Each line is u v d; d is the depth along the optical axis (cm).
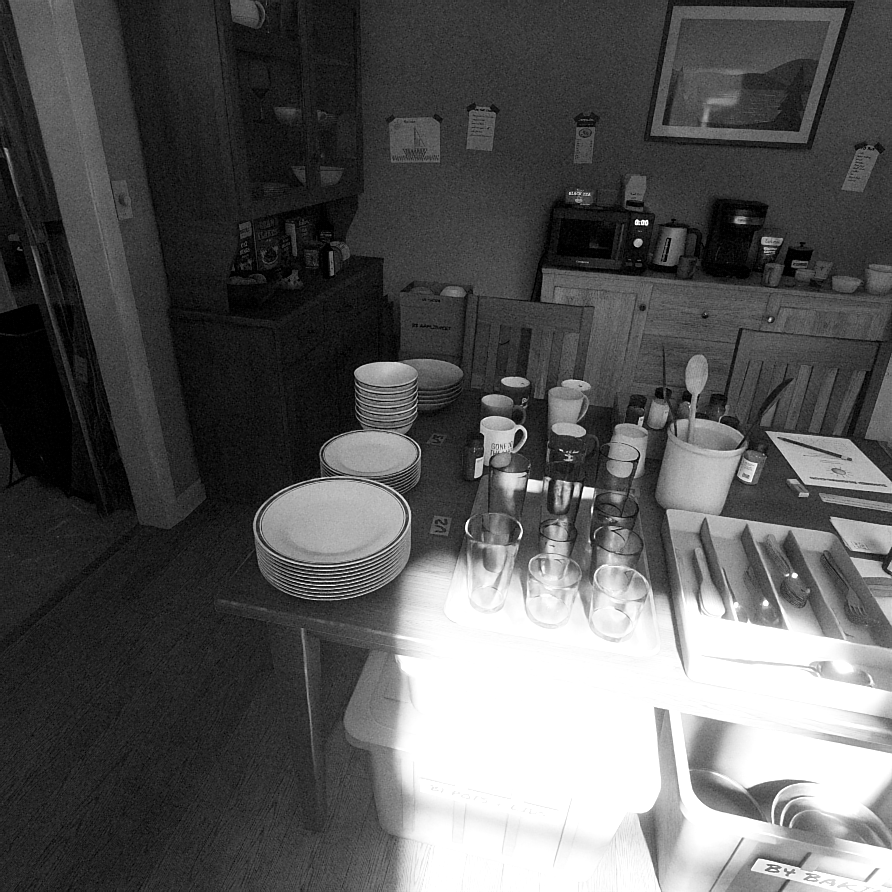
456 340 329.9
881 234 292.2
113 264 185.6
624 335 296.7
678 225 283.3
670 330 290.3
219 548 224.3
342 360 272.5
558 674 86.7
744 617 95.5
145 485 224.8
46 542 223.0
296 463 238.0
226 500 250.6
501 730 115.5
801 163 285.9
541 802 114.4
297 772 125.0
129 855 129.5
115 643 181.7
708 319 284.1
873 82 266.0
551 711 108.6
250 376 218.3
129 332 196.6
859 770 136.5
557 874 128.0
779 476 138.7
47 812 136.8
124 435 215.4
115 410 210.9
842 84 268.7
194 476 247.0
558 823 117.0
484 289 347.3
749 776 144.0
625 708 121.1
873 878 103.1
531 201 319.9
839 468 143.1
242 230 235.7
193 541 227.3
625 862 132.6
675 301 283.6
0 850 129.2
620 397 161.3
